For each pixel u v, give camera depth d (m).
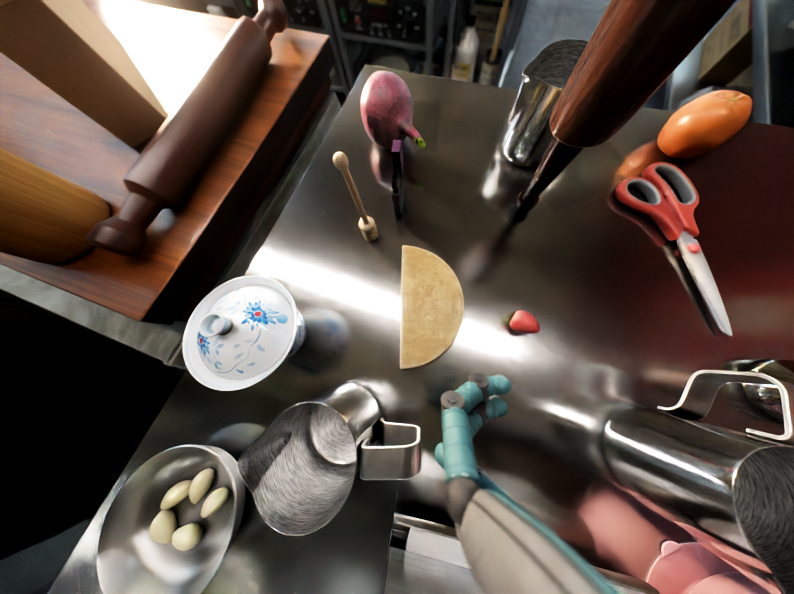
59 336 0.421
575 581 0.051
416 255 0.225
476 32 1.189
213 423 0.221
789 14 0.842
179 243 0.273
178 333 0.314
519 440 0.199
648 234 0.245
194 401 0.228
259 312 0.167
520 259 0.247
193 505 0.196
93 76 0.261
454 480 0.082
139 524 0.191
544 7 1.639
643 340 0.215
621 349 0.214
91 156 0.323
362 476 0.130
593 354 0.215
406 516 0.167
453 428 0.100
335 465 0.200
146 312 0.251
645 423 0.170
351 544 0.187
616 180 0.267
